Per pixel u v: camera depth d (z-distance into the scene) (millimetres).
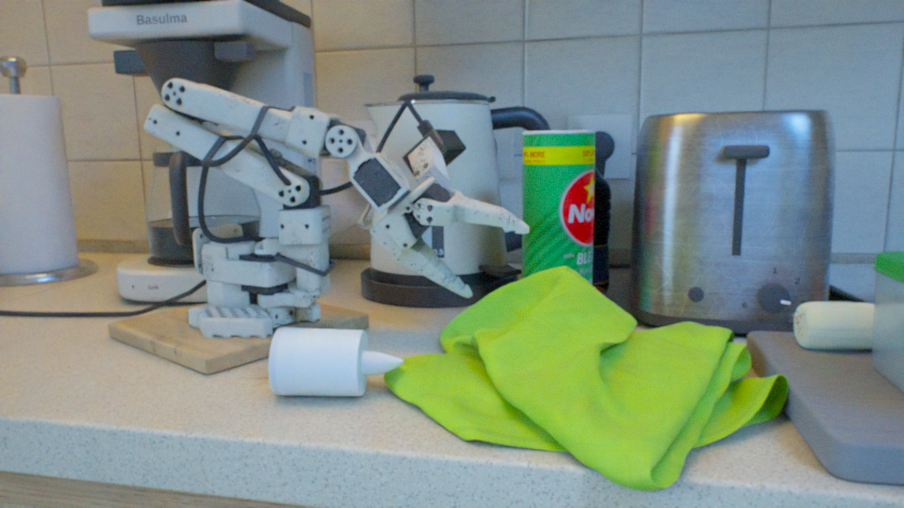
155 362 535
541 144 594
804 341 465
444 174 568
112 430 414
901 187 821
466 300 695
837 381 406
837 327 453
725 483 334
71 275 879
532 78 897
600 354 459
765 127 542
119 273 733
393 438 390
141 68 753
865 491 322
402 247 554
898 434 333
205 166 525
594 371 403
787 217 544
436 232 693
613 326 473
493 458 363
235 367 520
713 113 558
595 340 460
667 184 570
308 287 565
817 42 814
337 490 385
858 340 453
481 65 910
